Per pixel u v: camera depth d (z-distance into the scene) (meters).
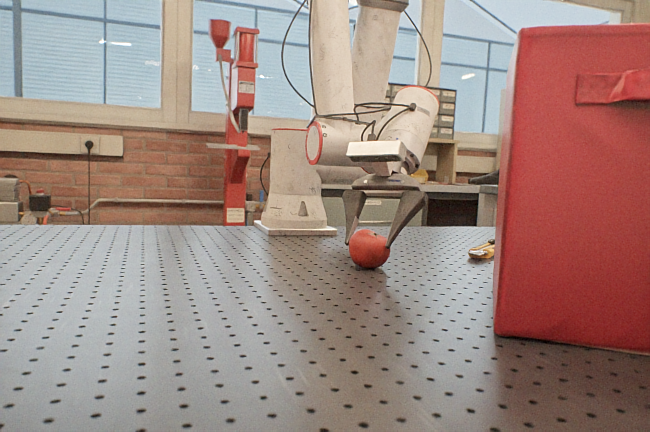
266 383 0.361
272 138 1.126
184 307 0.535
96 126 2.581
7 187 2.245
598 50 0.437
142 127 2.652
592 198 0.450
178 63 2.699
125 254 0.803
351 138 0.920
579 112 0.446
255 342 0.442
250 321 0.499
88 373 0.364
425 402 0.344
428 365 0.408
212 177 2.798
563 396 0.363
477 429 0.311
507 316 0.478
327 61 0.932
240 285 0.640
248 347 0.429
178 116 2.729
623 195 0.443
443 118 2.901
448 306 0.590
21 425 0.291
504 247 0.475
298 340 0.452
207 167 2.782
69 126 2.539
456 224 3.345
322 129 0.904
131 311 0.513
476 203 3.376
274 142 1.117
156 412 0.313
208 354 0.410
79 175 2.579
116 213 2.657
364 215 2.434
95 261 0.741
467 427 0.313
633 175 0.439
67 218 2.584
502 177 0.564
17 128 2.467
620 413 0.341
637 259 0.445
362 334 0.476
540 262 0.466
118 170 2.637
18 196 2.321
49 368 0.369
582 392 0.371
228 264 0.764
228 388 0.351
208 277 0.674
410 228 1.326
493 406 0.342
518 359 0.431
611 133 0.440
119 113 2.634
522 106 0.458
